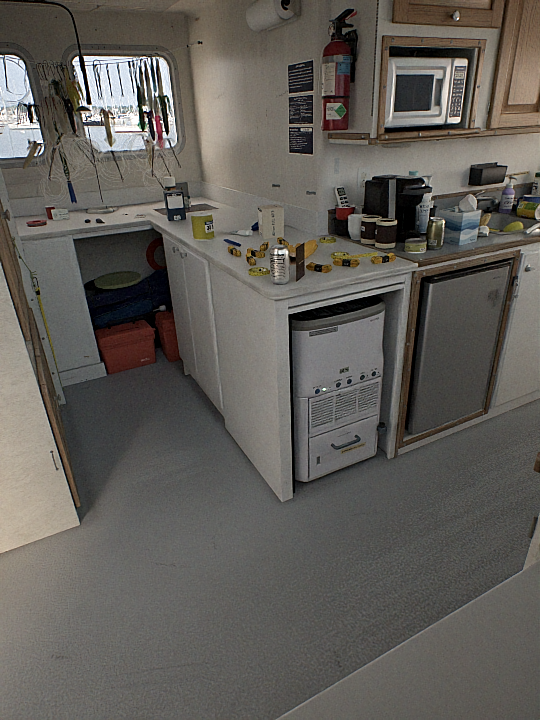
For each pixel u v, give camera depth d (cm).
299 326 169.3
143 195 330.4
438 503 192.5
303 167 221.5
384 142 184.5
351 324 176.0
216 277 201.0
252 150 262.9
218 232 237.3
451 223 197.4
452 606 152.4
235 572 166.8
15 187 295.5
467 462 214.2
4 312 146.5
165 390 281.4
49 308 268.3
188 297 242.2
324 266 169.2
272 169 248.1
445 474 207.7
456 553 170.5
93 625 151.1
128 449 231.9
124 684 134.9
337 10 183.0
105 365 299.7
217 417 253.9
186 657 141.0
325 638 144.6
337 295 167.2
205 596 158.8
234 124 275.1
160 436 240.5
